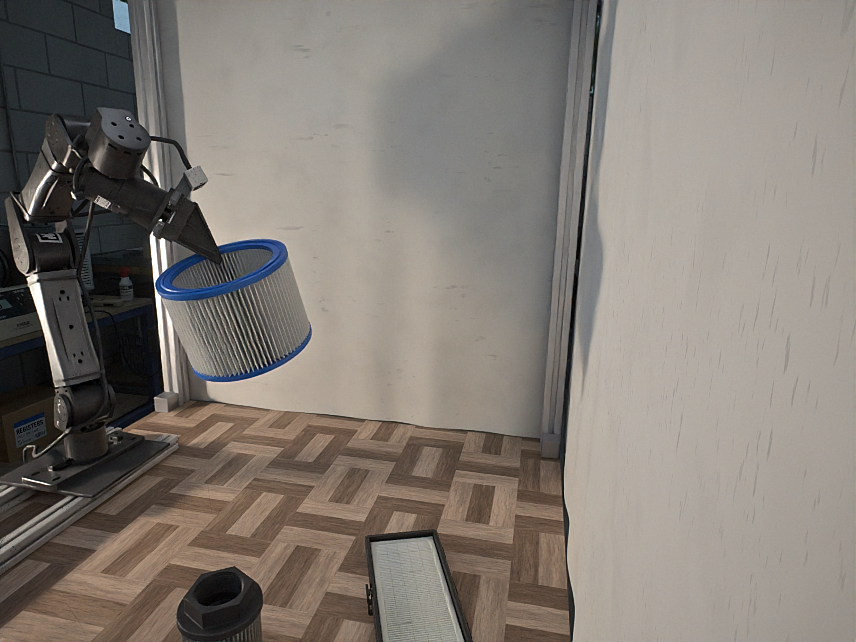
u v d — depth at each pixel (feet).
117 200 2.464
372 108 3.593
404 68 3.500
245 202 3.934
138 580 2.410
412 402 4.009
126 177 2.413
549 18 3.265
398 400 4.042
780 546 0.524
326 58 3.586
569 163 3.277
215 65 3.757
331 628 2.173
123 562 2.521
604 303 1.974
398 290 3.848
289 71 3.645
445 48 3.415
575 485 2.466
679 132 1.013
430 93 3.498
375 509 2.974
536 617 2.252
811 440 0.482
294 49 3.606
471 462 3.503
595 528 1.757
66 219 3.045
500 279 3.682
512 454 3.620
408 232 3.739
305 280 3.958
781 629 0.513
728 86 0.753
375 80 3.549
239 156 3.868
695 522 0.770
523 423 3.857
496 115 3.450
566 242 3.409
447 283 3.738
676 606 0.833
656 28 1.348
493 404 3.889
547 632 2.177
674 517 0.872
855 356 0.426
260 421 4.033
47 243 2.940
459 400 3.926
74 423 2.975
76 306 3.022
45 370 9.477
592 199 2.709
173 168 3.984
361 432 3.891
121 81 10.846
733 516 0.632
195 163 3.948
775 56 0.606
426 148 3.581
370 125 3.621
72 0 9.623
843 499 0.428
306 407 4.197
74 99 9.798
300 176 3.790
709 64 0.847
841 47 0.471
